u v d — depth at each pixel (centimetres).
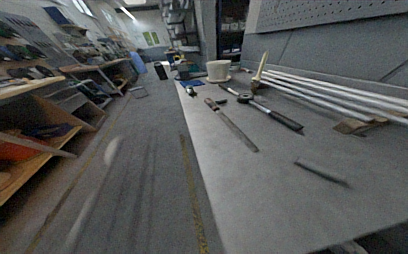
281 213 14.9
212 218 73.4
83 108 181.7
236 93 44.2
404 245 38.9
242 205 16.0
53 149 110.7
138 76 487.1
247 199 16.5
